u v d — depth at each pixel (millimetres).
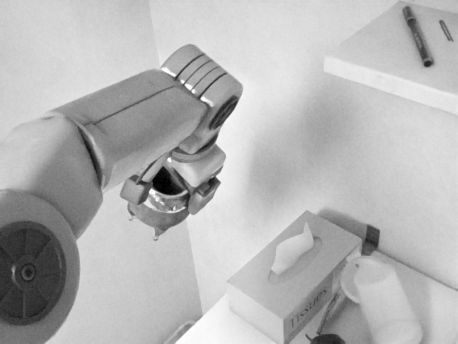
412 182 878
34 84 952
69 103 417
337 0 796
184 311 1577
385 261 974
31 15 902
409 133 833
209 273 1494
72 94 1018
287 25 879
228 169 1187
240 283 874
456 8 690
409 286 930
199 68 537
